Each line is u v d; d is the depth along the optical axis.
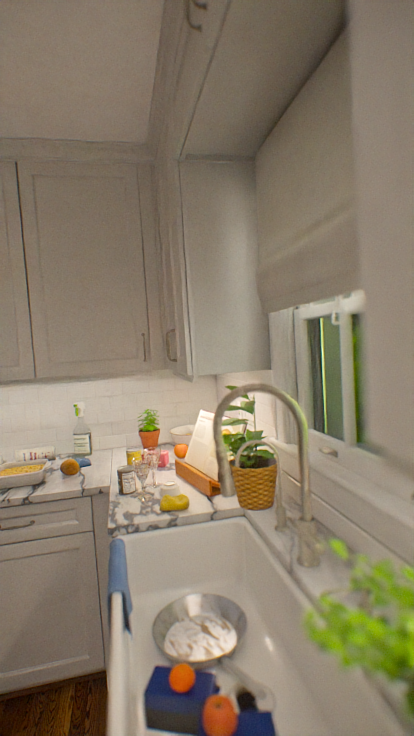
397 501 0.889
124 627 0.974
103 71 1.405
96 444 2.281
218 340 1.499
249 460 1.443
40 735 1.555
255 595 1.245
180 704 0.835
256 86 1.070
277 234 1.223
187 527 1.320
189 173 1.445
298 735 0.825
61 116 1.657
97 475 1.817
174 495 1.494
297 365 1.386
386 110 0.346
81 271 1.923
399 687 0.638
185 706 0.833
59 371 1.916
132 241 1.960
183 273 1.461
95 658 1.717
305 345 1.345
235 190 1.484
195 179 1.450
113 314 1.965
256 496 1.322
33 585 1.655
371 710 0.660
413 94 0.326
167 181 1.635
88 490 1.659
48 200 1.876
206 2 0.856
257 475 1.304
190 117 1.165
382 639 0.538
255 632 1.123
